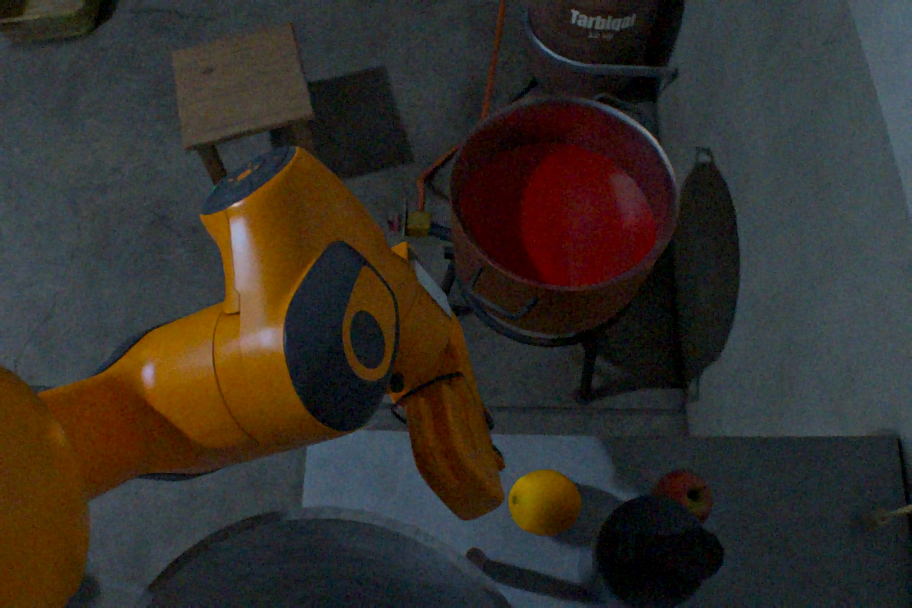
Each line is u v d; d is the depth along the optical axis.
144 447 0.411
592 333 1.384
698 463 0.770
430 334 0.515
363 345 0.409
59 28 1.964
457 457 0.506
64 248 1.746
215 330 0.406
